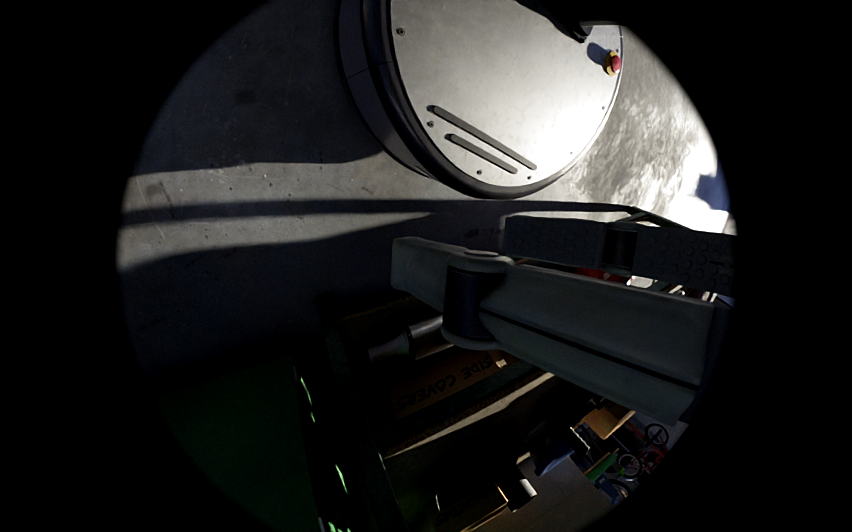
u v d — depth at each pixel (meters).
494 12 0.316
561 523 0.625
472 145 0.398
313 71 0.466
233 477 0.378
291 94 0.468
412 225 0.721
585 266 0.101
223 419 0.470
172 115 0.389
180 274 0.518
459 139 0.384
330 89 0.494
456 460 0.475
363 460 0.359
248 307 0.623
